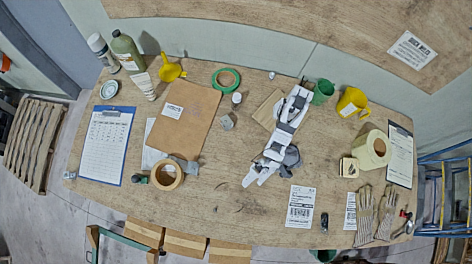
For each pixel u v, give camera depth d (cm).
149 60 77.3
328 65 69.6
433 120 75.7
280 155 54.2
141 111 70.1
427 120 78.5
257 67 82.0
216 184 64.2
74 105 163.3
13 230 108.2
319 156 69.1
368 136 61.5
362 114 76.1
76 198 136.8
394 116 77.7
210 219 60.7
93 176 61.0
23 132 138.0
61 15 66.5
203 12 54.8
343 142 71.4
